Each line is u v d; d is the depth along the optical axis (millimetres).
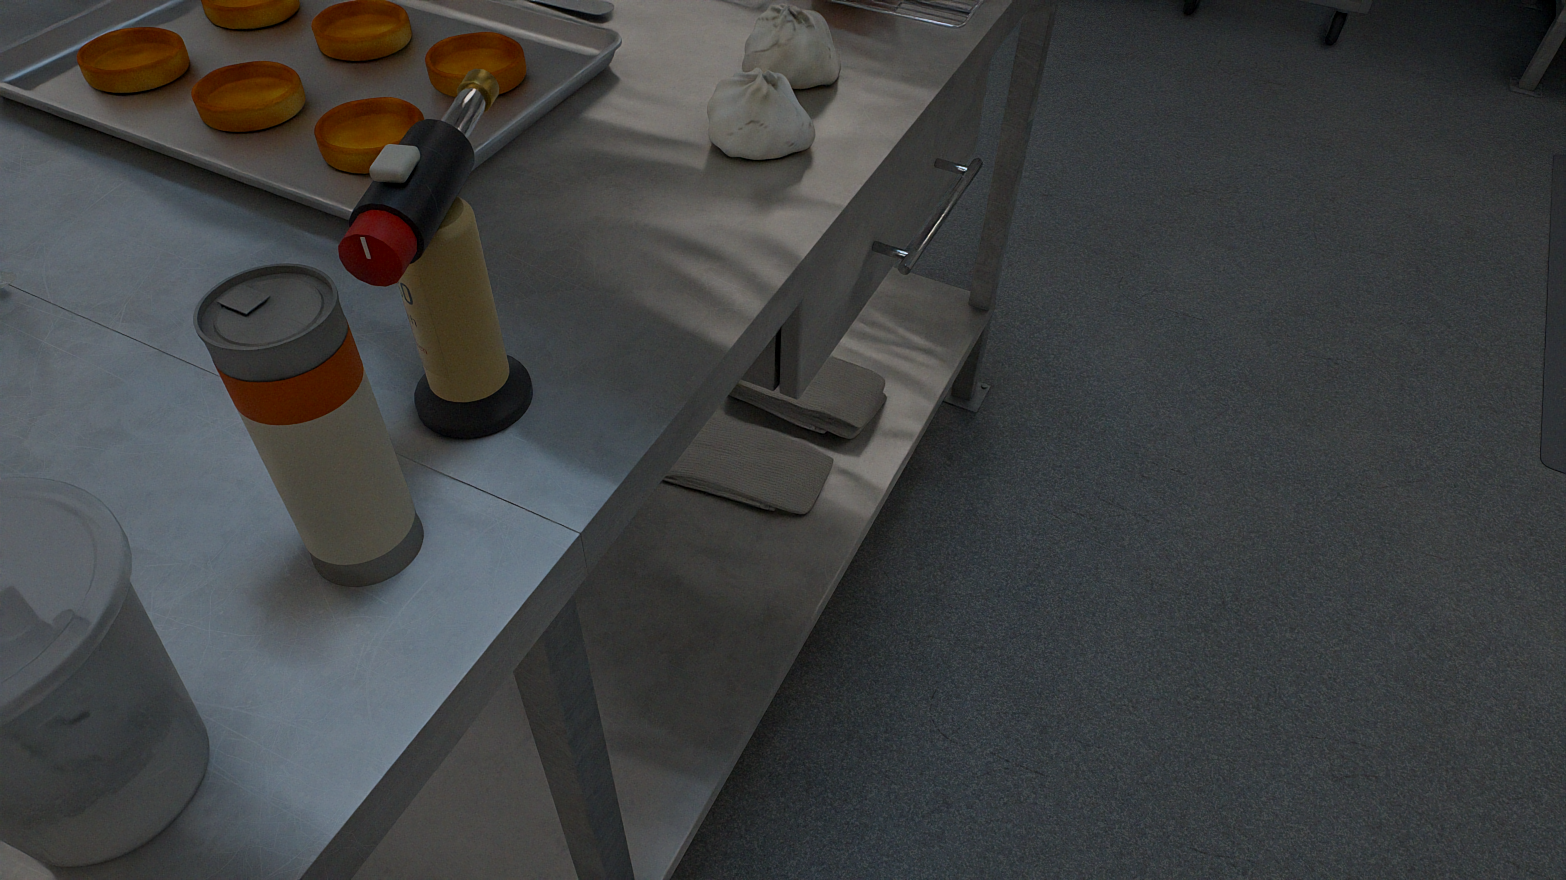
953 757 1475
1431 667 1595
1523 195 2495
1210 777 1464
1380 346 2104
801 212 815
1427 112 2754
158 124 874
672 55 984
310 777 492
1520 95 2830
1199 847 1396
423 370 683
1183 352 2077
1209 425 1939
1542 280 2268
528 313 725
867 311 1796
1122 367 2042
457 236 560
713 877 1353
